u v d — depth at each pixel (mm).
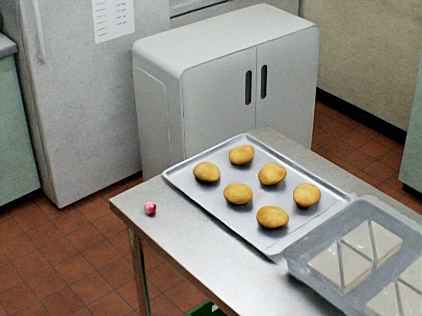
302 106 2910
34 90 2532
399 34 3129
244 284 1349
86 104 2743
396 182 3124
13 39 2516
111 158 2997
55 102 2621
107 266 2641
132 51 2567
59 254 2704
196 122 2495
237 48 2471
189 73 2345
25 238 2793
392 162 3279
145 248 2740
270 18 2755
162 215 1556
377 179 3150
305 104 2918
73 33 2523
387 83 3338
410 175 2894
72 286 2535
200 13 3121
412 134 2786
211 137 2596
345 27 3423
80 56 2602
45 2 2361
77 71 2627
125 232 2833
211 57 2400
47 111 2613
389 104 3387
